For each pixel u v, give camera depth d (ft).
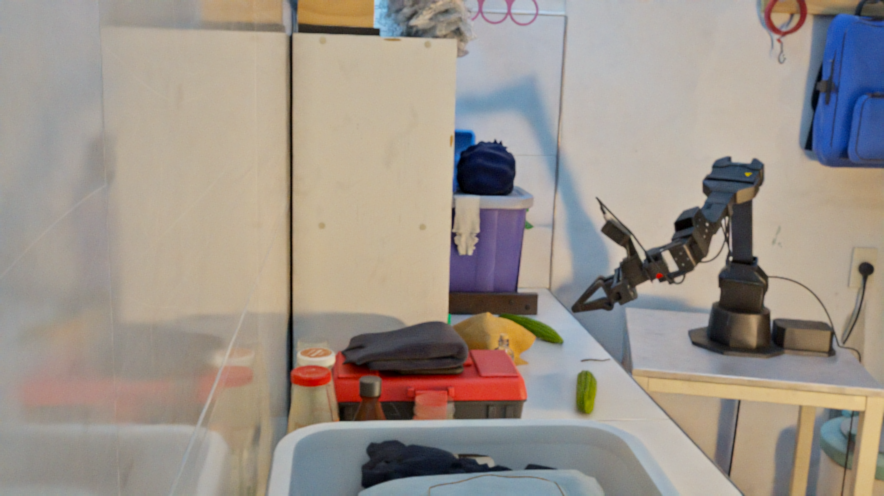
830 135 7.264
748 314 5.982
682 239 4.784
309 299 4.508
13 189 0.683
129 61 1.052
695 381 5.559
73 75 0.833
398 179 4.436
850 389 5.384
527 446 2.825
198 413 1.598
